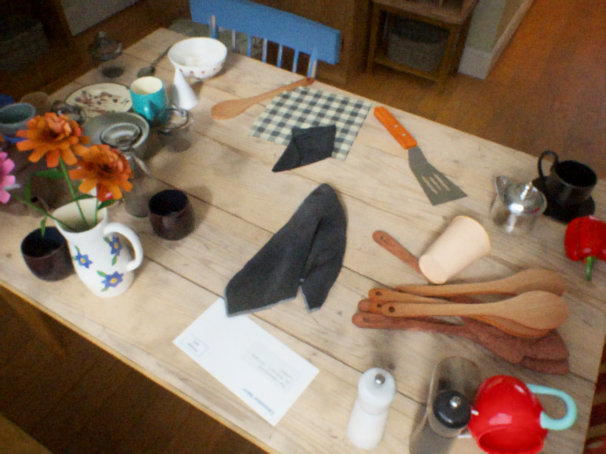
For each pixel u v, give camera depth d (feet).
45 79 8.341
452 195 3.454
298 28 4.314
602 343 2.775
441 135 3.950
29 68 8.073
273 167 3.586
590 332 2.818
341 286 2.968
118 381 5.067
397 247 3.140
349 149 3.795
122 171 2.208
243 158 3.692
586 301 2.956
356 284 2.981
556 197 3.344
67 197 3.372
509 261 3.137
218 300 2.871
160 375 2.567
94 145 2.231
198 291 2.911
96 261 2.614
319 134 3.870
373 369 2.050
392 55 8.651
